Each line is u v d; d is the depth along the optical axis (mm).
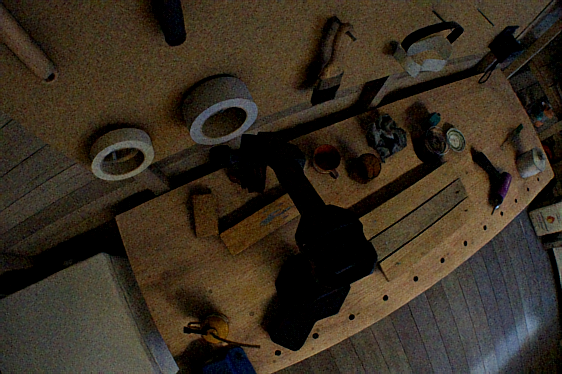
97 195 764
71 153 419
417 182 903
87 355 758
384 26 487
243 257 846
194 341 774
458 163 977
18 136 369
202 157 894
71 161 544
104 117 392
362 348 1635
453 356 1644
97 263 843
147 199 998
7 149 372
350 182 923
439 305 1729
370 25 470
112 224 1055
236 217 871
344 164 935
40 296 783
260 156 687
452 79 1215
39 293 785
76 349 756
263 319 808
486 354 1652
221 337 693
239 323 799
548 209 1698
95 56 277
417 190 896
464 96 1058
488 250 1847
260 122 849
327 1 371
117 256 975
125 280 942
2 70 194
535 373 1605
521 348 1669
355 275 440
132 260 813
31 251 846
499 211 950
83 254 1233
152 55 332
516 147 1032
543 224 1793
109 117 399
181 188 877
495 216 944
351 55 555
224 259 840
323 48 494
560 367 1614
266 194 894
